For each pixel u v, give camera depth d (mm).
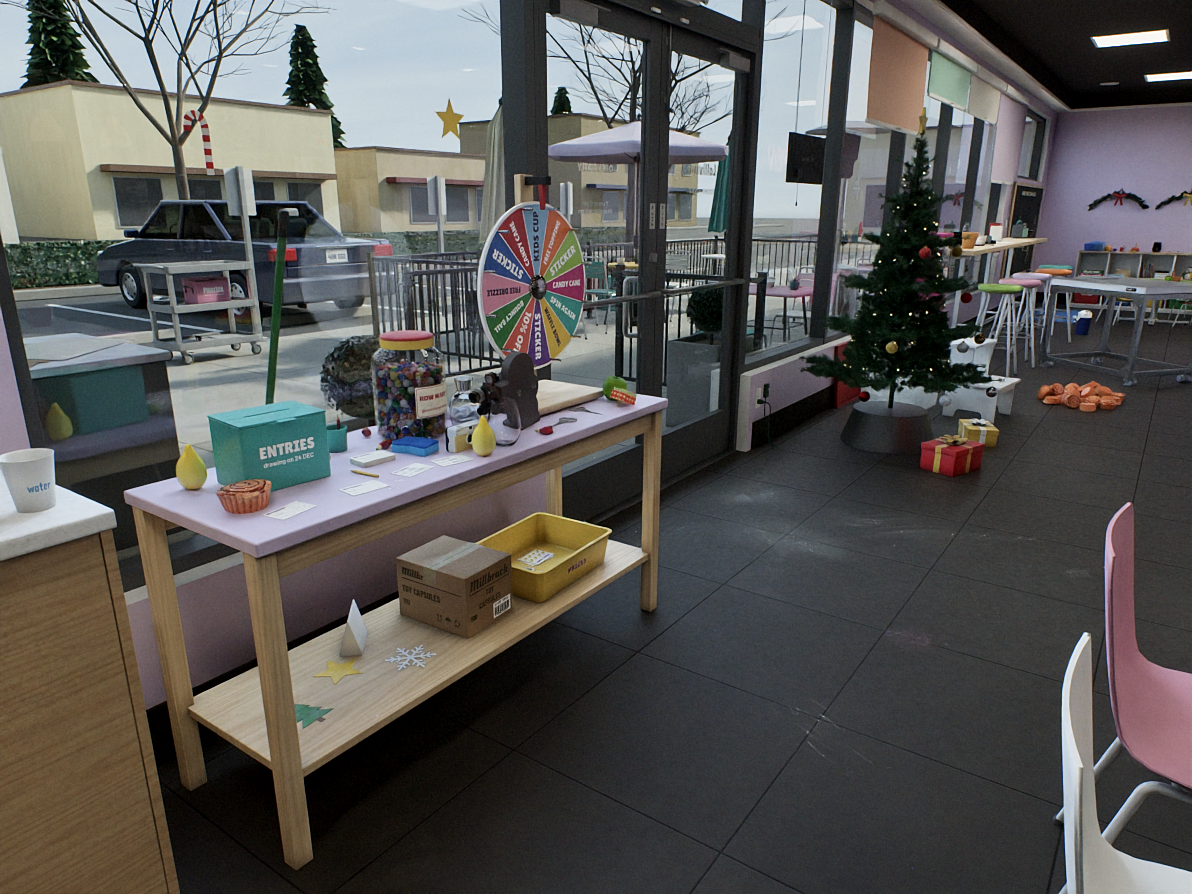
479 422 1983
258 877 1697
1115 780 1996
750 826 1842
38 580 1194
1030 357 7776
